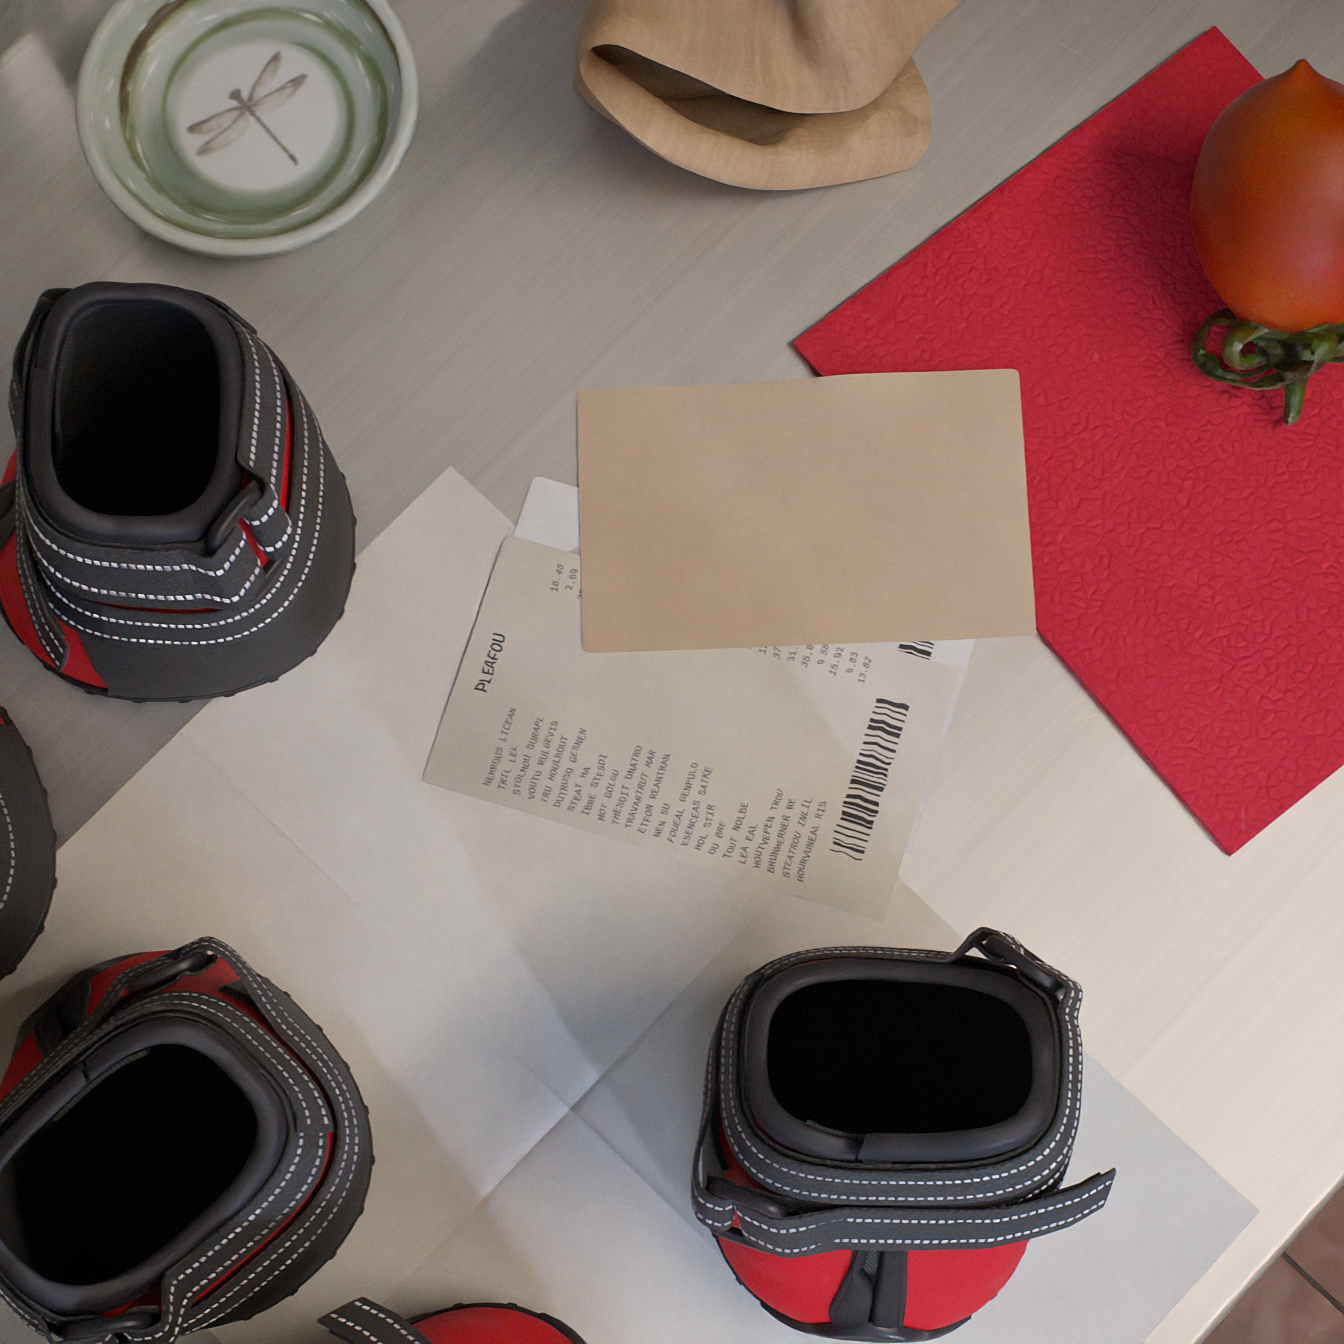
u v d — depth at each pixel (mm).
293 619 651
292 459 633
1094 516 698
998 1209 560
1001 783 686
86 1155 658
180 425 702
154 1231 654
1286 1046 669
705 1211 578
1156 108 725
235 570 587
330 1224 614
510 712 692
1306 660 688
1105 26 735
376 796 689
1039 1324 654
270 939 680
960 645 694
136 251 726
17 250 726
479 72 736
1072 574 695
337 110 724
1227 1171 662
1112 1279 656
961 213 723
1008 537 697
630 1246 661
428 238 725
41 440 568
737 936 678
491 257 723
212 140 724
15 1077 623
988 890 680
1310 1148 663
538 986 676
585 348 716
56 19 742
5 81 738
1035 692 691
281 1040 597
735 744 688
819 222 723
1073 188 720
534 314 719
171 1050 664
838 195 725
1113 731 689
